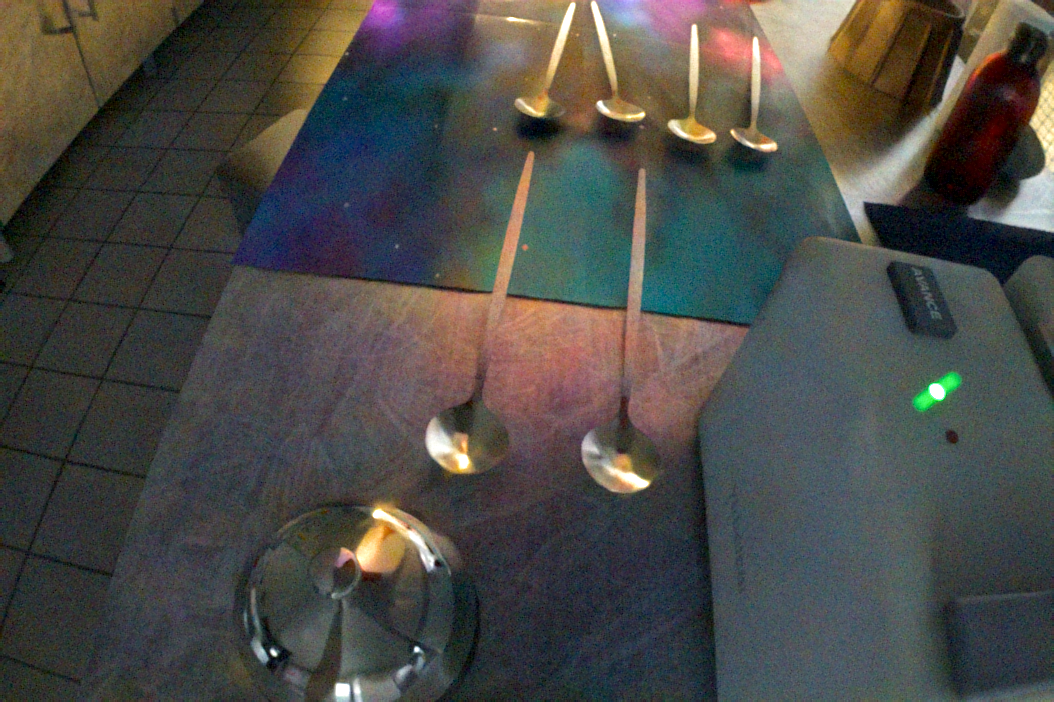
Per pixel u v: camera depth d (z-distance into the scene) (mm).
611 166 386
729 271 340
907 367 157
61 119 1443
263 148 1088
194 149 1753
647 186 378
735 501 212
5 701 822
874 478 137
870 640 122
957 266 188
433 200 349
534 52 469
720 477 231
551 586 229
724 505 223
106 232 1513
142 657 192
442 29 480
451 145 382
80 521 1052
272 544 183
